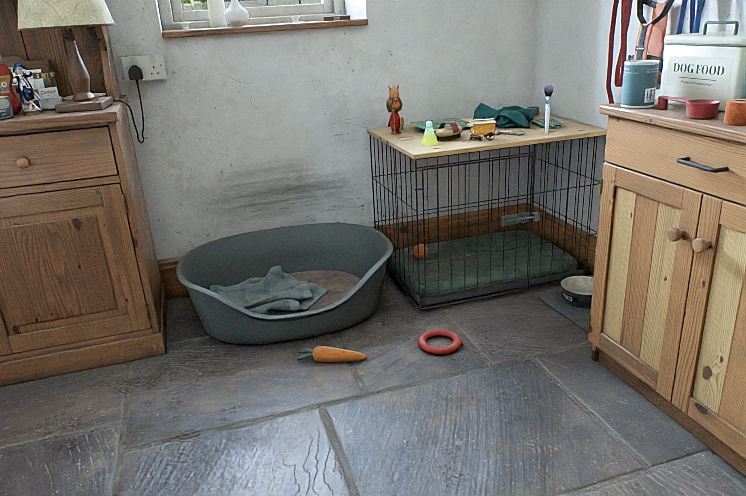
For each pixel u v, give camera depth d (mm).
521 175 2895
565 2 2431
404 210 2773
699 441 1574
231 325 2108
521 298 2397
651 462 1513
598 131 2258
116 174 1897
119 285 2029
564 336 2106
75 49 1839
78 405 1881
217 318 2109
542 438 1619
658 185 1525
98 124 1838
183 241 2518
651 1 1934
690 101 1432
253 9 2614
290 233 2591
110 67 2045
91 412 1843
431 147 2156
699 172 1394
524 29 2650
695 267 1451
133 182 2074
